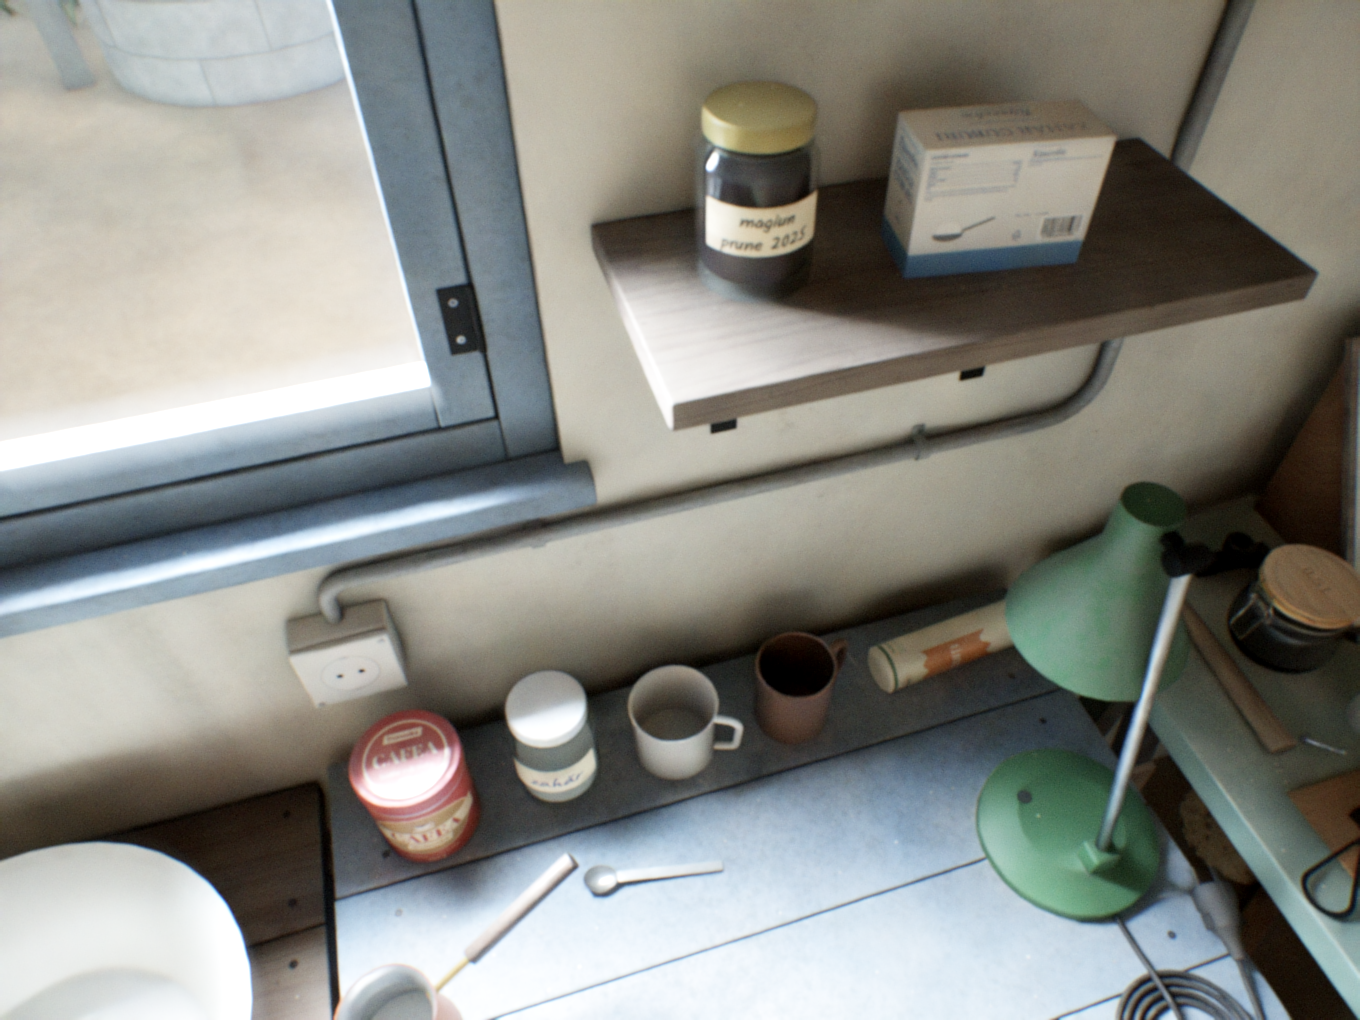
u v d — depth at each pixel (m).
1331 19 0.737
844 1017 0.832
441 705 1.017
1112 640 0.747
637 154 0.646
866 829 0.947
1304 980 1.552
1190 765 0.957
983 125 0.582
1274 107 0.782
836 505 0.979
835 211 0.682
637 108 0.623
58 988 0.893
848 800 0.967
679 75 0.616
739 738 0.968
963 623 1.052
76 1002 0.885
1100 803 0.935
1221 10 0.702
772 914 0.891
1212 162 0.804
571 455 0.822
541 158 0.628
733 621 1.069
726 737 1.016
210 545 0.765
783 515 0.965
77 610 0.739
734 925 0.885
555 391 0.768
